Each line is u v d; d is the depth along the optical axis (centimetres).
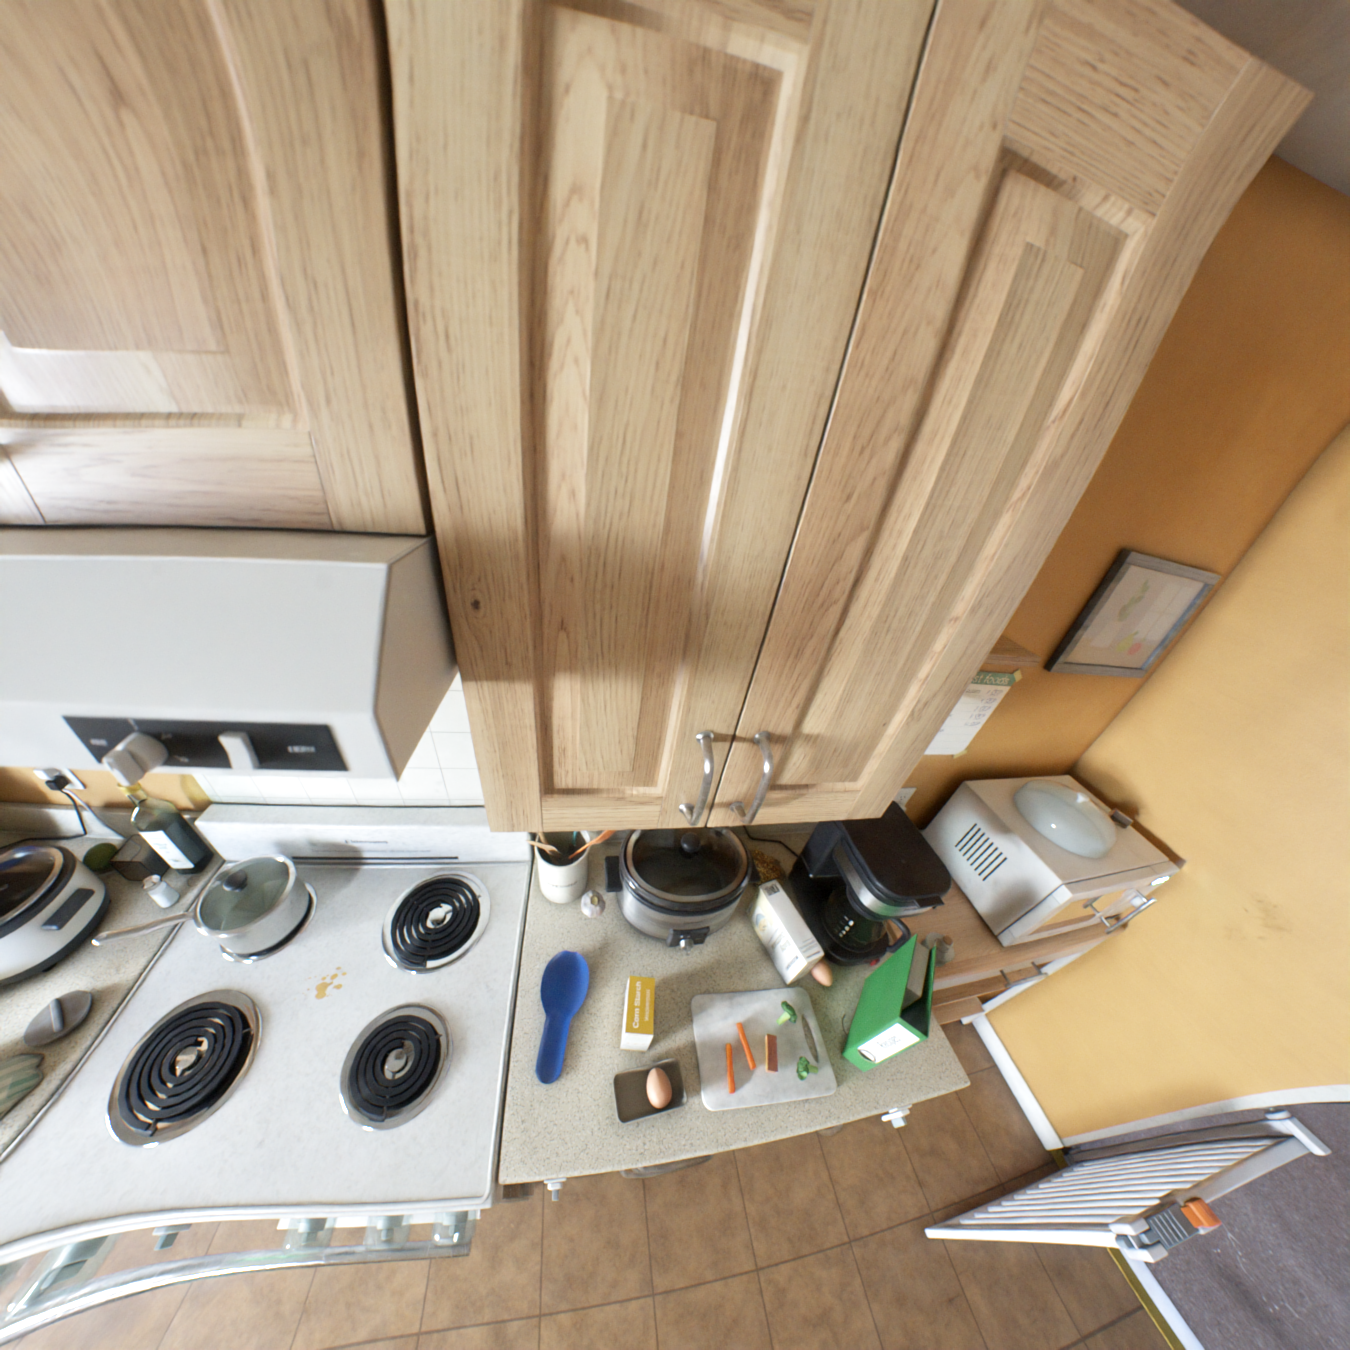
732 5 15.5
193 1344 68.0
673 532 31.8
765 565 34.1
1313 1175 108.1
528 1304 80.1
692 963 81.3
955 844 110.8
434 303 21.5
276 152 16.3
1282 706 75.1
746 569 34.0
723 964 81.8
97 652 19.8
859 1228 97.3
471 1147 53.5
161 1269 43.4
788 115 18.4
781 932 79.3
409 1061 61.1
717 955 83.3
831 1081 65.2
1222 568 83.0
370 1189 47.4
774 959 82.4
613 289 22.5
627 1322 79.5
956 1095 126.7
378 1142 51.9
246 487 25.2
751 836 111.6
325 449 24.8
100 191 15.8
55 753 20.8
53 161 15.1
